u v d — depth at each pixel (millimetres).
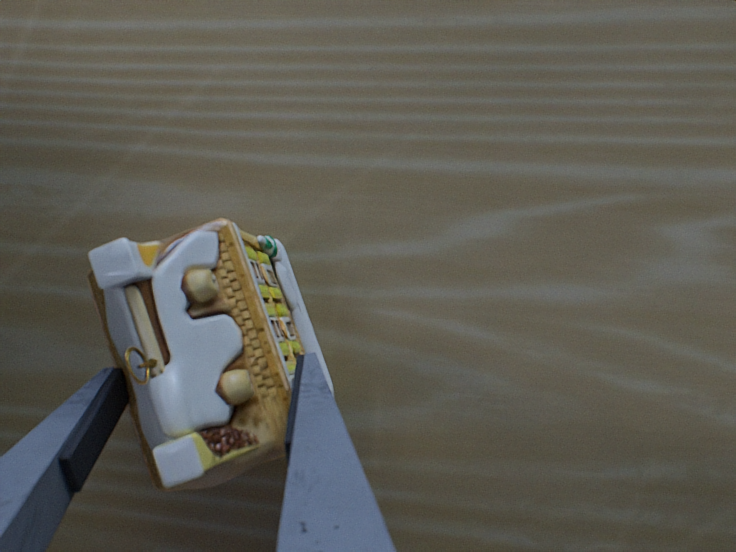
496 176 192
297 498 104
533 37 194
